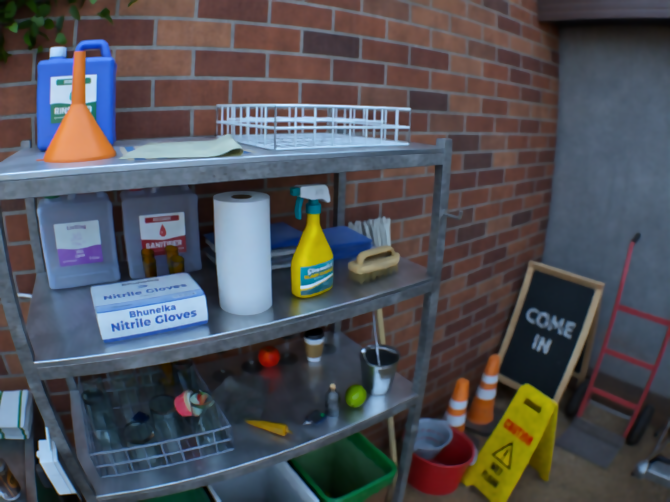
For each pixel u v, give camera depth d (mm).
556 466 1561
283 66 1256
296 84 1292
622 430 1695
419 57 1566
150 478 674
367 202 1529
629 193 1924
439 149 949
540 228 2348
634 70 1823
